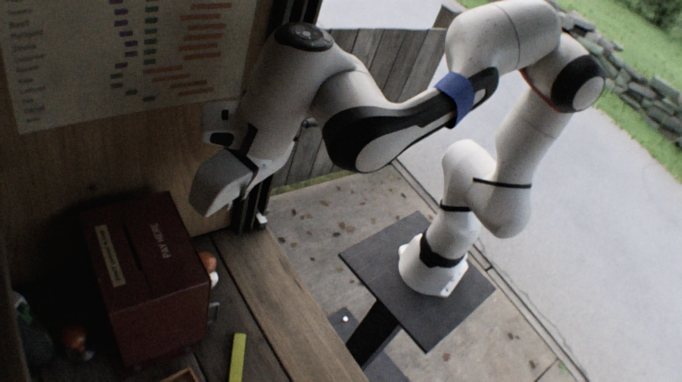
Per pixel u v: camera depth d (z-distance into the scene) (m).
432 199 2.632
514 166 0.803
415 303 1.061
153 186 0.758
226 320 0.822
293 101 0.515
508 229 0.828
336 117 0.512
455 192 0.930
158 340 0.684
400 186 2.631
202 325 0.733
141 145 0.676
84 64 0.517
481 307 2.126
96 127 0.599
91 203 0.697
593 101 0.623
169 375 0.710
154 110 0.642
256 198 0.914
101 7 0.477
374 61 1.976
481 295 1.136
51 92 0.514
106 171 0.669
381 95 0.537
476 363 1.877
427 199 2.618
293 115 0.539
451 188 0.936
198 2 0.552
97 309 0.748
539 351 2.011
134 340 0.639
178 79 0.627
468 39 0.550
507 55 0.560
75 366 0.663
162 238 0.663
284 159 0.713
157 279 0.610
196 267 0.644
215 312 0.761
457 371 1.823
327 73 0.530
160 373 0.707
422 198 2.617
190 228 0.908
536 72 0.654
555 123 0.737
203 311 0.696
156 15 0.530
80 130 0.585
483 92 0.549
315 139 2.165
